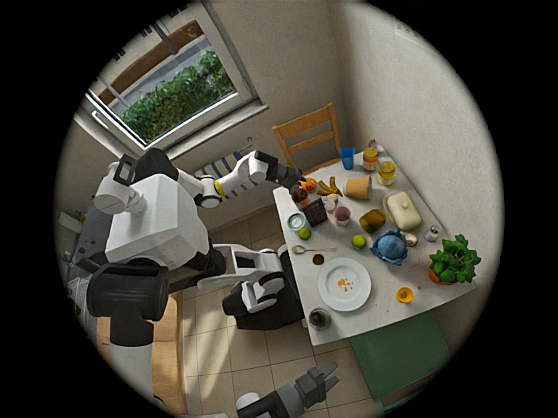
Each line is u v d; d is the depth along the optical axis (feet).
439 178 2.048
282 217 3.256
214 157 4.552
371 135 3.495
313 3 2.536
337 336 2.184
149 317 1.195
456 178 1.761
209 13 2.654
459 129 1.467
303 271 2.704
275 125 3.866
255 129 4.204
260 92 3.595
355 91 3.321
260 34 2.817
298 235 2.992
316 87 3.718
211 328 5.316
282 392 1.490
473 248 1.809
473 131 1.307
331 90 3.820
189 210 1.923
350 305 2.248
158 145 4.299
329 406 3.541
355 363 3.795
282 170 2.726
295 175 2.847
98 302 1.066
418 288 2.101
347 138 4.907
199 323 5.517
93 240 1.438
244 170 2.815
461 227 1.932
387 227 2.565
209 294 5.864
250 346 4.726
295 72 3.416
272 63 3.219
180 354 5.096
